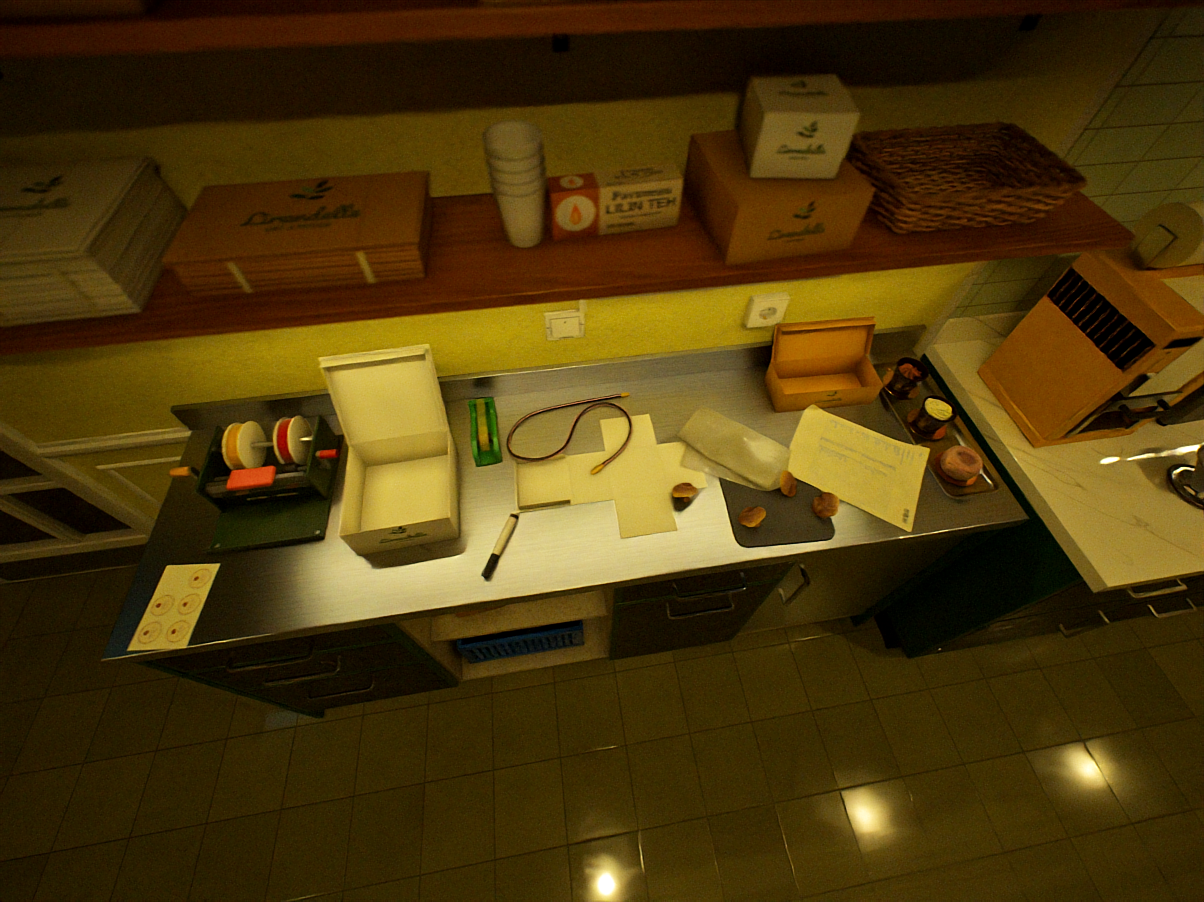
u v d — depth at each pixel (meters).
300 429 1.115
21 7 0.435
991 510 1.125
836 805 1.533
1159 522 1.112
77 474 1.297
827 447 1.216
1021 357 1.217
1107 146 1.013
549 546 1.064
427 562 1.041
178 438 1.239
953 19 0.793
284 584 1.012
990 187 0.914
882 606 1.651
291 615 0.977
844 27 0.778
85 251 0.630
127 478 1.356
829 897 1.413
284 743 1.609
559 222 0.789
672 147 0.883
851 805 1.533
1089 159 1.031
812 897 1.412
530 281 0.755
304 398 1.197
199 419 1.198
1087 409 1.094
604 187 0.761
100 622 1.816
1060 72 0.885
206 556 1.043
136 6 0.446
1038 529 1.166
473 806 1.522
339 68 0.720
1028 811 1.530
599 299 1.106
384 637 1.106
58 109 0.708
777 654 1.779
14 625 1.807
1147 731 1.655
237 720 1.645
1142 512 1.126
